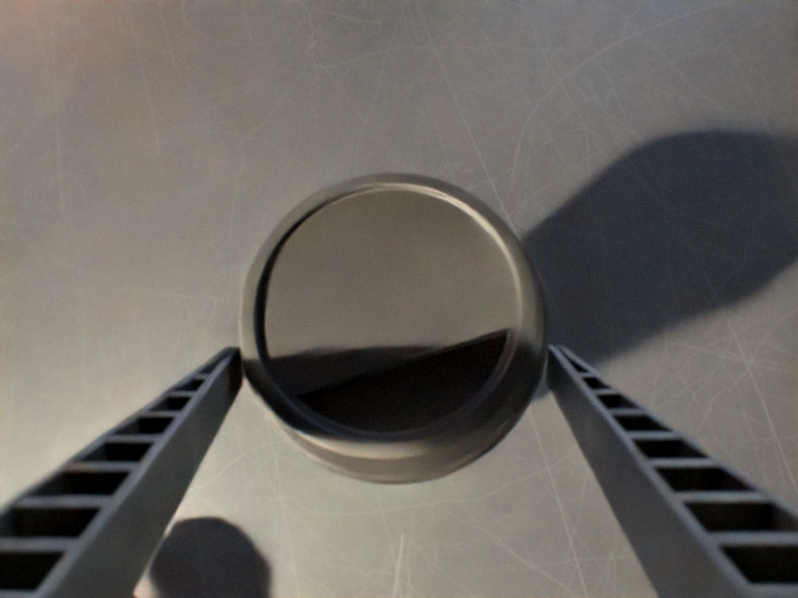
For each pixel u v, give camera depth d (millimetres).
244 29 348
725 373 263
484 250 150
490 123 314
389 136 317
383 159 312
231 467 268
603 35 326
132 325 294
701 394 261
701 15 325
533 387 149
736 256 280
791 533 82
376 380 145
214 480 266
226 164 319
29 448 278
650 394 263
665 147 301
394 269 150
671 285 278
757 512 90
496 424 142
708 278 278
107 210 316
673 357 267
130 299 298
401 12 343
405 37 337
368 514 257
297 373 144
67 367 289
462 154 310
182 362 285
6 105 344
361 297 149
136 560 94
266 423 273
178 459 112
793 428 254
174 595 252
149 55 347
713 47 318
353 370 143
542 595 241
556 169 302
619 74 317
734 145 299
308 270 152
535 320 141
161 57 346
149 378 284
